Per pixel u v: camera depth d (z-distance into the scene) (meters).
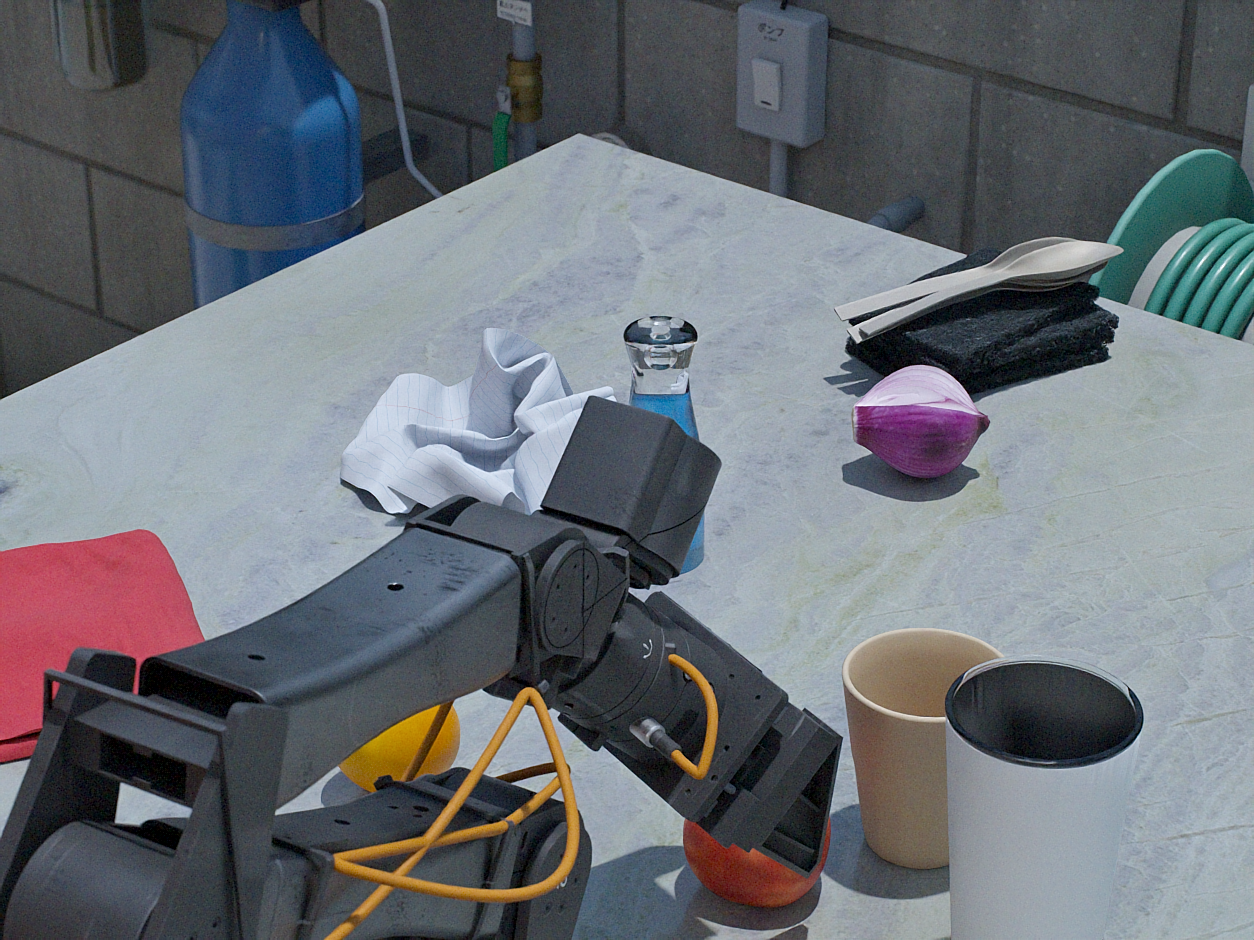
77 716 1.056
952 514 1.788
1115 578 1.722
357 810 1.195
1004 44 2.534
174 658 1.073
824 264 2.105
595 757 1.560
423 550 1.192
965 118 2.590
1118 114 2.491
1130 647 1.656
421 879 1.175
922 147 2.632
